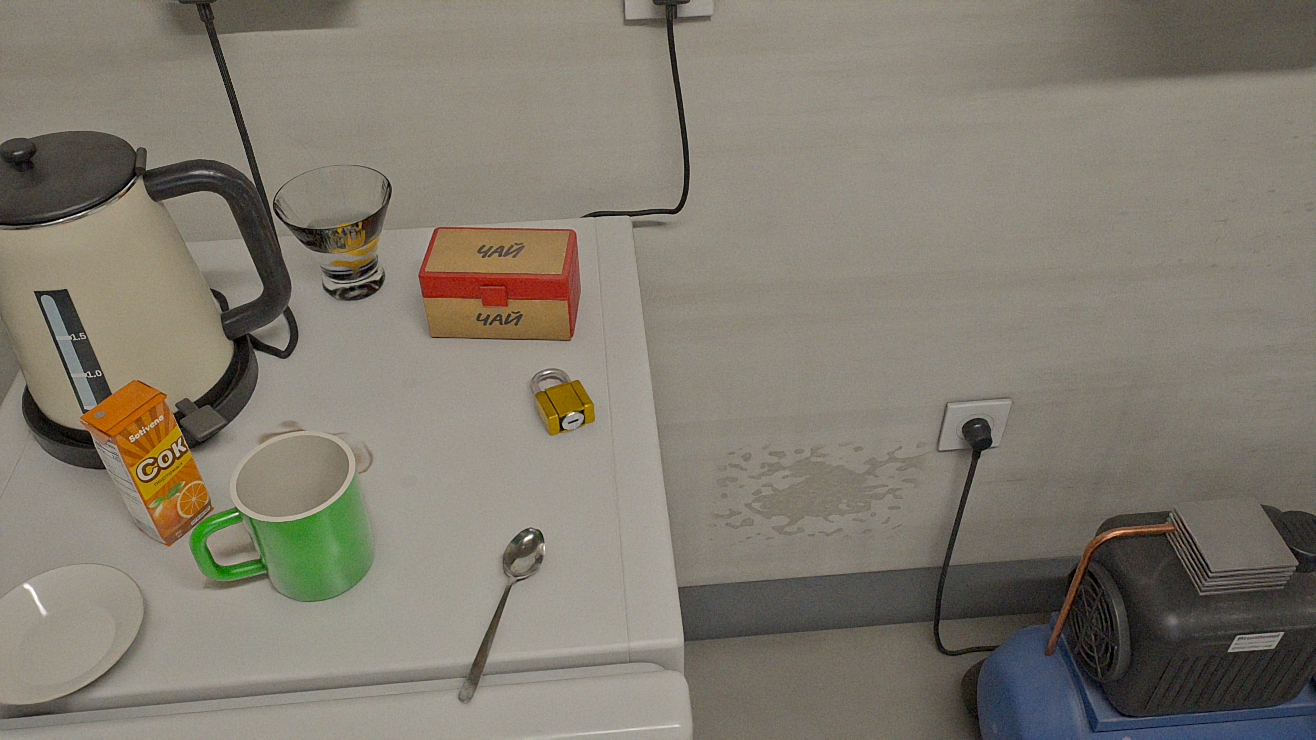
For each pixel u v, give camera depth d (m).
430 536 0.812
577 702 0.713
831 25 1.058
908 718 1.626
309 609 0.766
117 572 0.763
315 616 0.762
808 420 1.422
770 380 1.368
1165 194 1.228
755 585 1.647
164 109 1.058
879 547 1.615
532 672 0.744
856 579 1.658
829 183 1.179
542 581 0.780
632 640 0.743
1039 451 1.502
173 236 0.839
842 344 1.338
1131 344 1.380
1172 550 1.196
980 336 1.348
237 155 1.097
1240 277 1.320
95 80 1.033
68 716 0.727
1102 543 1.195
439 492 0.844
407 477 0.857
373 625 0.755
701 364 1.340
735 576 1.632
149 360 0.835
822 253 1.242
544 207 1.168
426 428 0.896
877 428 1.443
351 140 1.096
